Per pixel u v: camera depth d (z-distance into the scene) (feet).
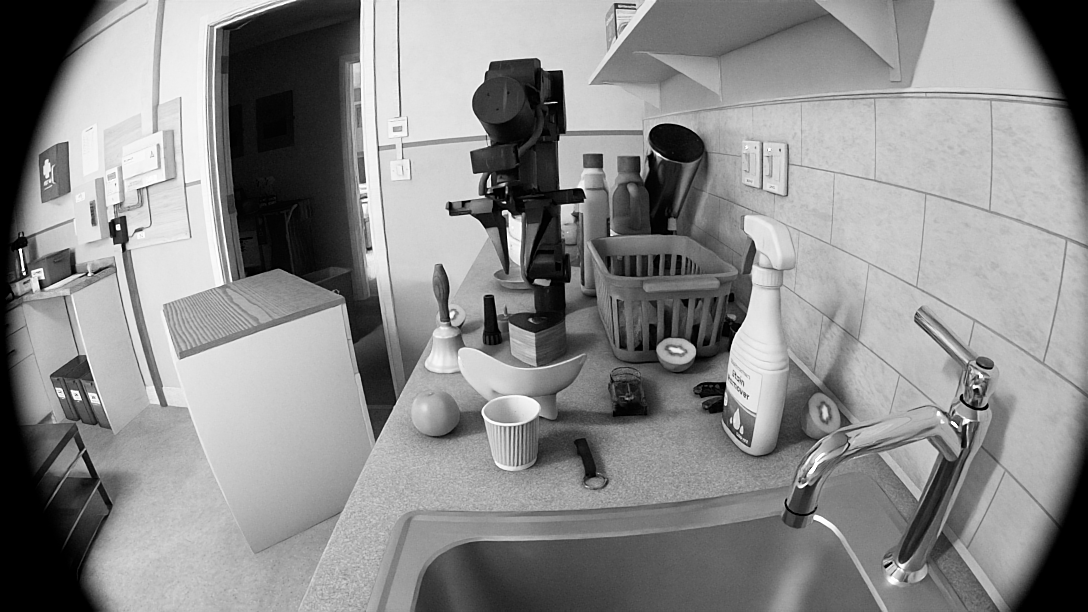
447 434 1.954
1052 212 0.715
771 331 1.599
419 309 7.139
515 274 4.094
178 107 5.877
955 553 1.006
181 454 6.200
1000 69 0.815
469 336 2.940
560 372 1.759
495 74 1.941
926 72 1.177
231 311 4.843
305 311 4.787
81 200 5.992
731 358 1.785
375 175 6.449
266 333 4.472
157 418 7.147
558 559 1.414
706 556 1.429
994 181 0.939
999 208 0.935
